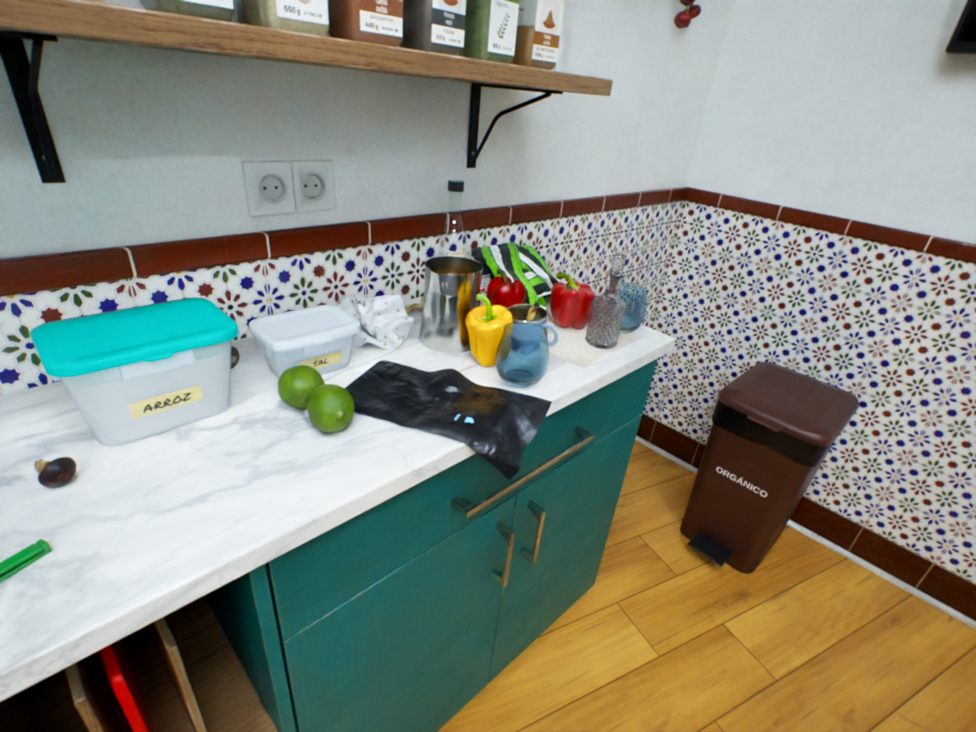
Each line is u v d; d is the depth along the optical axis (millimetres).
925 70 1329
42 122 593
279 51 557
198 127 744
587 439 942
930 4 1288
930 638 1545
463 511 758
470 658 1072
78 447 624
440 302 892
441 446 690
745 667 1411
